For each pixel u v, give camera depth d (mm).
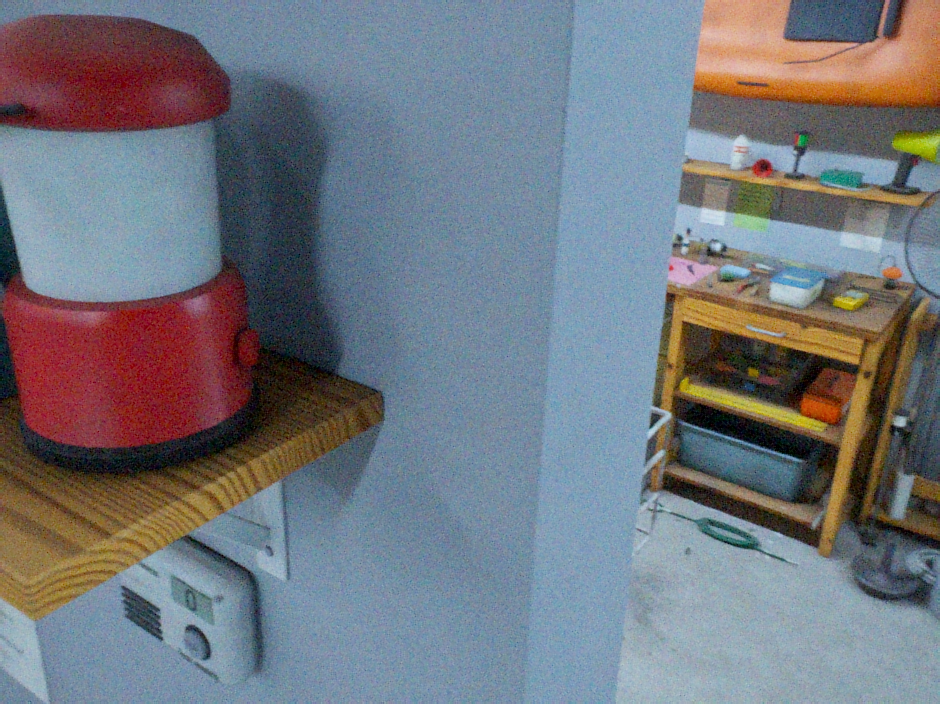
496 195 389
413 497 485
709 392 3294
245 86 462
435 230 416
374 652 551
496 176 386
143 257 361
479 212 397
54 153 337
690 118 3537
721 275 3170
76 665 839
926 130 3066
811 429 3062
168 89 337
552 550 463
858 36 2876
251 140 473
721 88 3150
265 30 441
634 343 486
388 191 426
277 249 488
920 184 3127
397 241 433
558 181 368
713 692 2549
